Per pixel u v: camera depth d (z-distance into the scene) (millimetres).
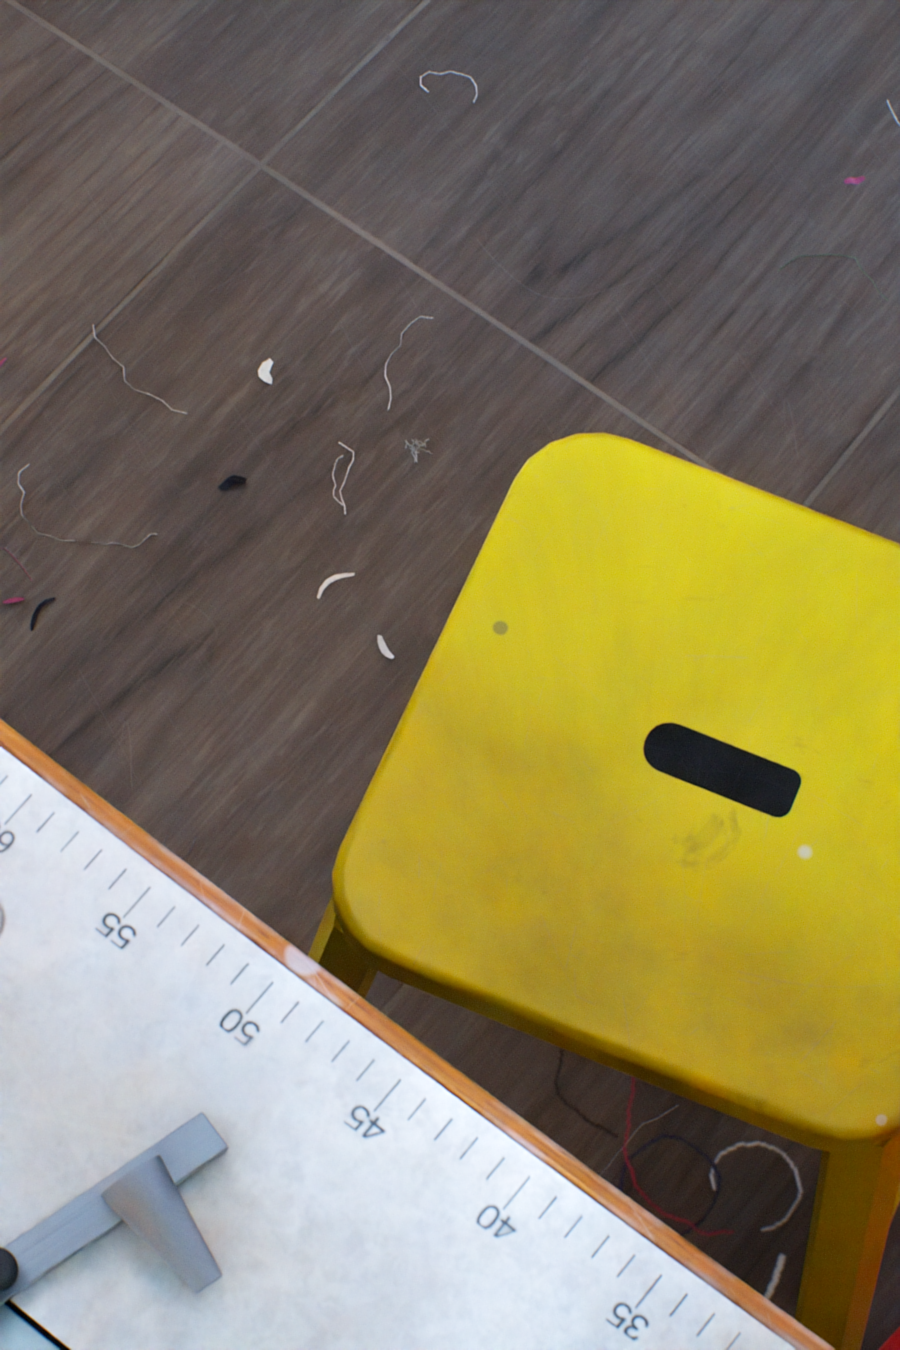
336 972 1251
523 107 1922
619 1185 1620
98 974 878
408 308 1856
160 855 895
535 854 1214
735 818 1222
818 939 1200
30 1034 870
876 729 1239
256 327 1849
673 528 1278
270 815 1711
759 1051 1179
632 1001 1188
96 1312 834
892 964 1195
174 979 878
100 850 894
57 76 1930
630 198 1893
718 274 1869
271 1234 845
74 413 1821
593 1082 1645
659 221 1886
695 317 1856
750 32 1952
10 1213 846
